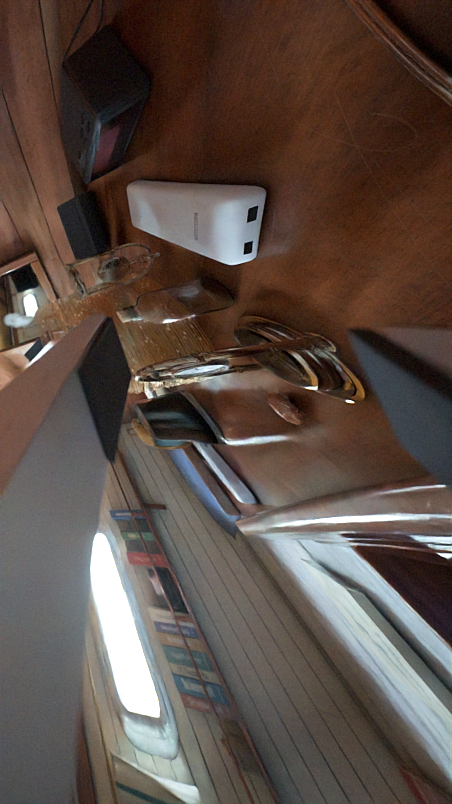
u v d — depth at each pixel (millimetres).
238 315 232
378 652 684
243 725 1082
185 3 169
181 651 1193
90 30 273
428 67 106
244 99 153
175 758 1185
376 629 632
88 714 1290
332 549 660
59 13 331
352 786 1086
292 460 287
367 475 216
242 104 155
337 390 187
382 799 1071
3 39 346
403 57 109
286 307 187
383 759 1091
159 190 227
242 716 1156
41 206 519
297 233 157
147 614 1333
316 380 185
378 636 642
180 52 180
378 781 1081
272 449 309
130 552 1362
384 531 197
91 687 1316
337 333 169
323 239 149
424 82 107
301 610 1169
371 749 1100
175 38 181
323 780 1099
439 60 106
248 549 1328
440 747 759
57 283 705
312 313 174
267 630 1226
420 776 968
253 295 206
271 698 1170
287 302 184
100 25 254
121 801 1153
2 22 337
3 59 358
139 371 219
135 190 265
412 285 133
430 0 104
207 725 1186
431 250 124
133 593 1374
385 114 117
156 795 1129
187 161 204
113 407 56
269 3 135
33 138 426
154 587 1300
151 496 1520
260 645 1217
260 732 1153
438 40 105
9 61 360
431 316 134
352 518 212
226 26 152
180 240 229
